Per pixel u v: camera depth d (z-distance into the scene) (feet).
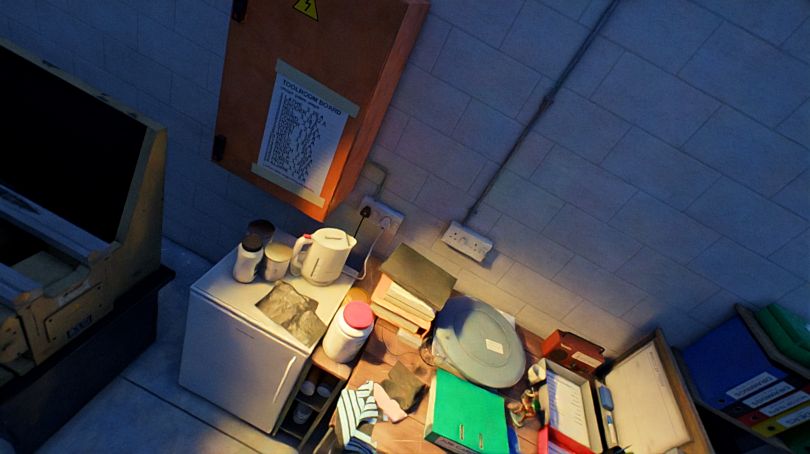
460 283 6.678
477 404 4.894
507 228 5.879
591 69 4.509
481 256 6.095
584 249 5.698
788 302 5.249
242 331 4.876
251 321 4.726
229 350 5.198
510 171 5.409
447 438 4.304
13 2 6.315
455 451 4.418
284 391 5.340
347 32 3.959
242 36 4.299
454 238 6.064
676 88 4.371
